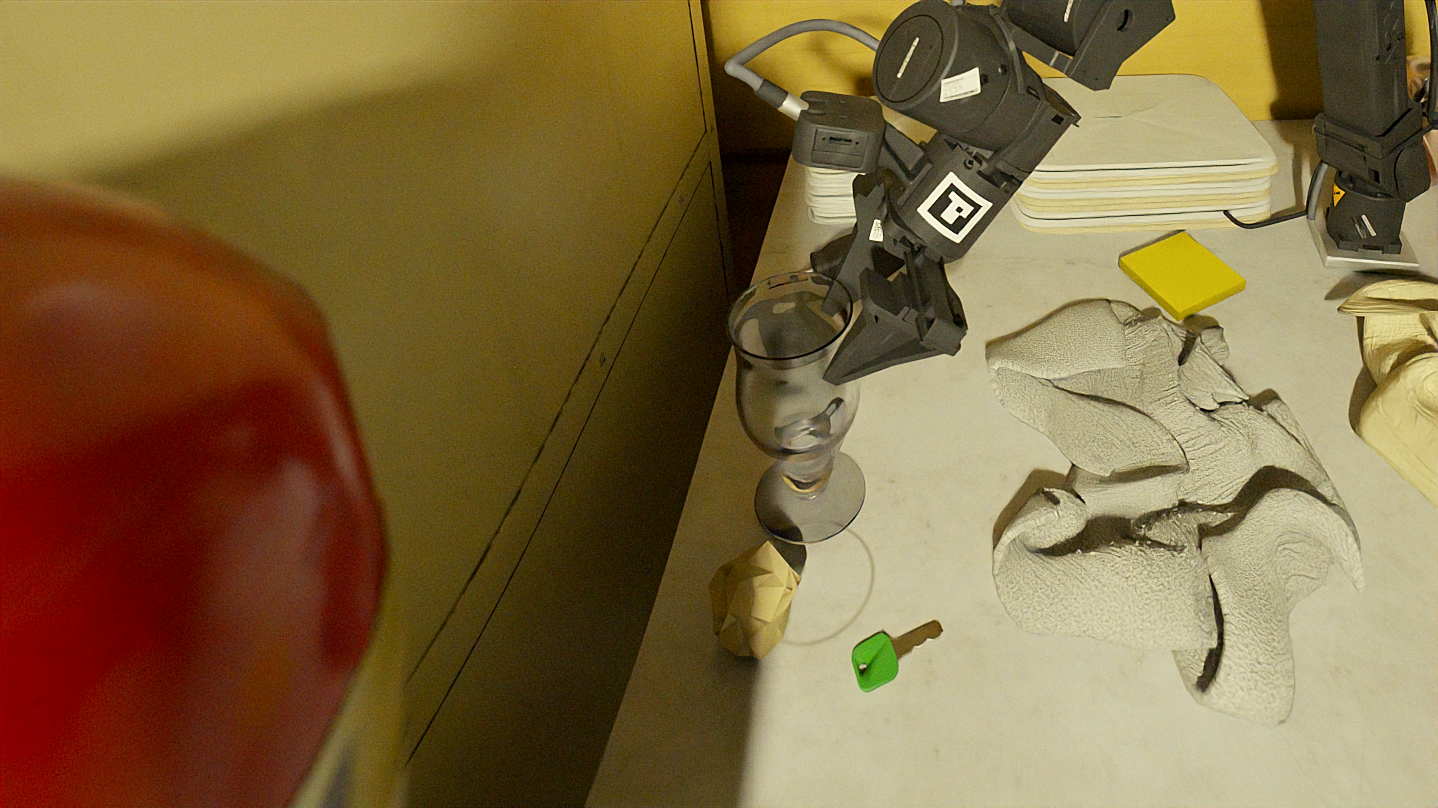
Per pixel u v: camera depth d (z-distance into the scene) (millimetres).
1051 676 425
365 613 129
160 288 108
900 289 425
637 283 669
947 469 545
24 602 91
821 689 422
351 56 345
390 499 368
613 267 624
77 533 93
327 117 330
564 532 525
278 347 116
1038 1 448
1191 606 425
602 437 590
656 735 413
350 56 345
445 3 417
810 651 438
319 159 325
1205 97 886
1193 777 396
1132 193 773
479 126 445
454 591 417
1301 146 928
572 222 556
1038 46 427
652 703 423
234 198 289
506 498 457
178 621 97
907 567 480
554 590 513
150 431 99
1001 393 587
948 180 444
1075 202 769
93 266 105
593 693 577
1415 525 499
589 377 569
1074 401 580
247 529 102
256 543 104
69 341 98
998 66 410
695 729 413
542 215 514
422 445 386
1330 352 631
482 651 446
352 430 128
